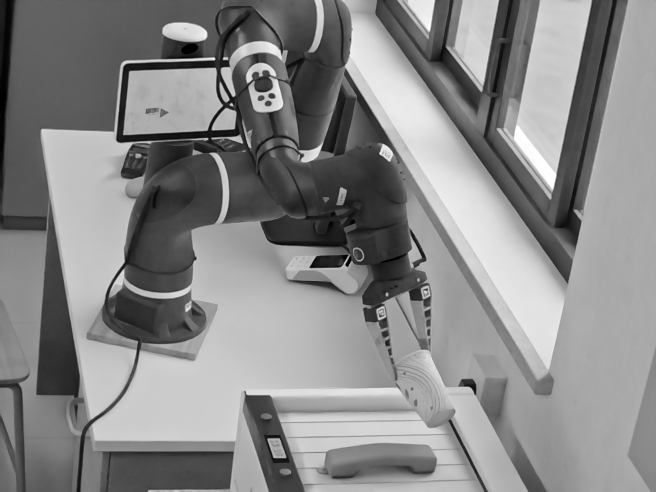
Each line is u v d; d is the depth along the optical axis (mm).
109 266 3588
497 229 3301
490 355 3068
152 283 3272
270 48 2842
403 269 2715
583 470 2663
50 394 4499
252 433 2751
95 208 3832
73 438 4330
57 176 3958
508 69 3481
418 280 2759
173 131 3176
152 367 3239
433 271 3428
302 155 2747
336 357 3374
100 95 5172
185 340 3314
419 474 2724
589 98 3108
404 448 2721
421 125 3743
